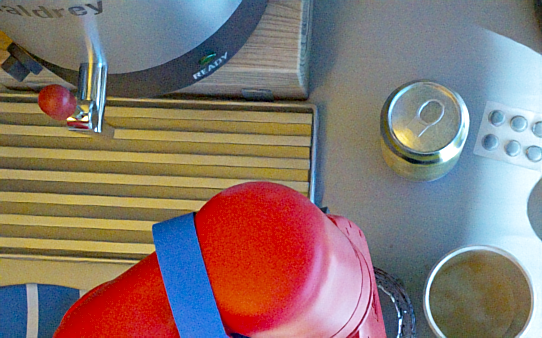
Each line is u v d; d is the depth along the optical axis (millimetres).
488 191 965
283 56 897
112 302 561
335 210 974
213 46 840
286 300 544
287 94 970
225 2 789
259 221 553
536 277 950
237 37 866
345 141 983
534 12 985
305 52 946
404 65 988
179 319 551
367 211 972
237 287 549
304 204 557
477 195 965
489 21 987
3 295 988
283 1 904
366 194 974
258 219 553
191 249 556
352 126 984
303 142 964
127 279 566
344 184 977
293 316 549
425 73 986
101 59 780
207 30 803
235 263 551
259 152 985
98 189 993
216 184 966
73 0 656
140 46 766
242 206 557
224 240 555
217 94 985
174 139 975
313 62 996
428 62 987
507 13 987
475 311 944
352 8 1001
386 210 970
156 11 717
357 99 988
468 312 945
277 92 964
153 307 559
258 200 557
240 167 984
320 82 993
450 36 988
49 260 980
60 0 653
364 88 989
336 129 985
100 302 563
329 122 987
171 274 555
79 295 983
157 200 969
